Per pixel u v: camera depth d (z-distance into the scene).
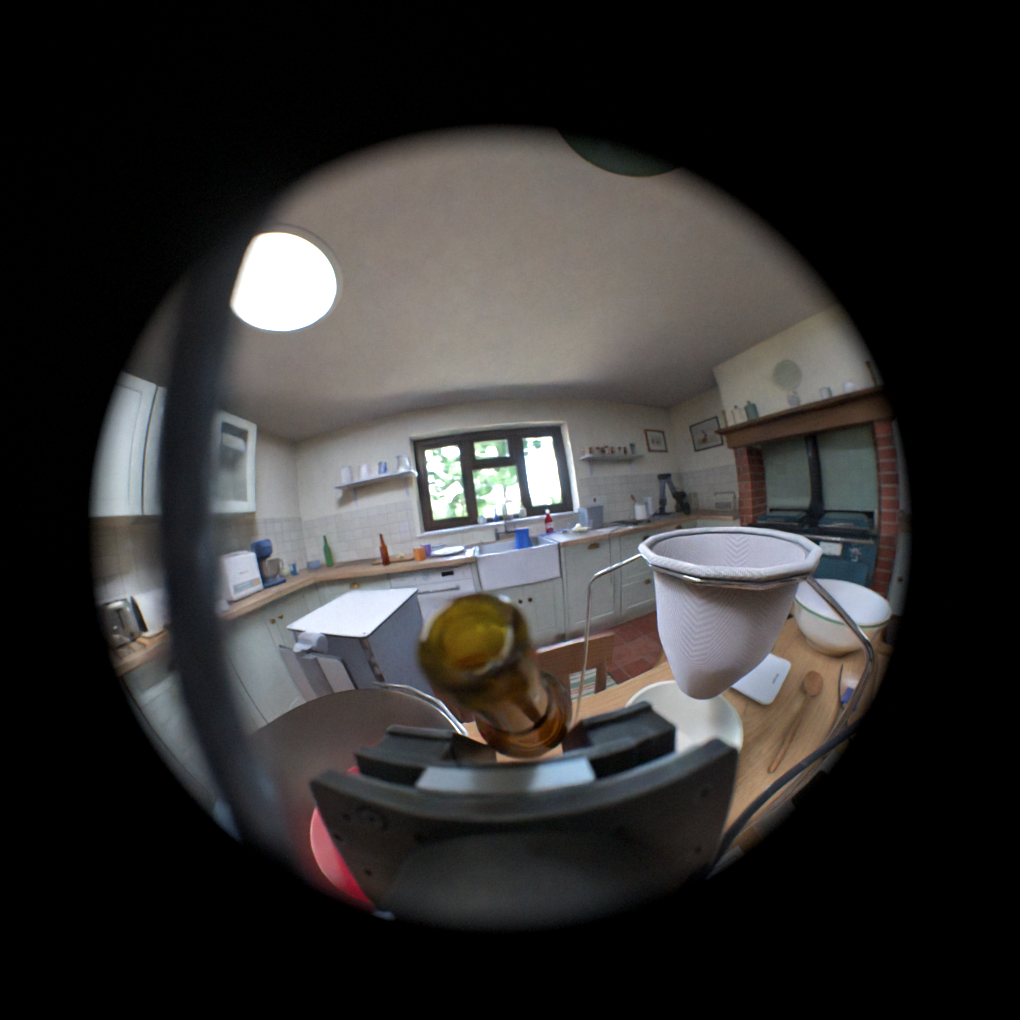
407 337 0.920
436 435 2.008
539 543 1.925
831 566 0.408
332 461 1.801
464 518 2.173
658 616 0.182
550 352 1.251
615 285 0.607
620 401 2.075
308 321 0.537
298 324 0.522
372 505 1.892
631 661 1.215
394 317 0.742
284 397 0.986
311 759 0.140
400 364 1.152
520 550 1.468
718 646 0.106
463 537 2.009
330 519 1.836
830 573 0.411
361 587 1.385
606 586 1.602
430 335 0.952
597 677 0.419
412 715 0.230
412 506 1.939
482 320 0.900
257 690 0.545
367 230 0.245
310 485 1.785
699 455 1.917
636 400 2.020
